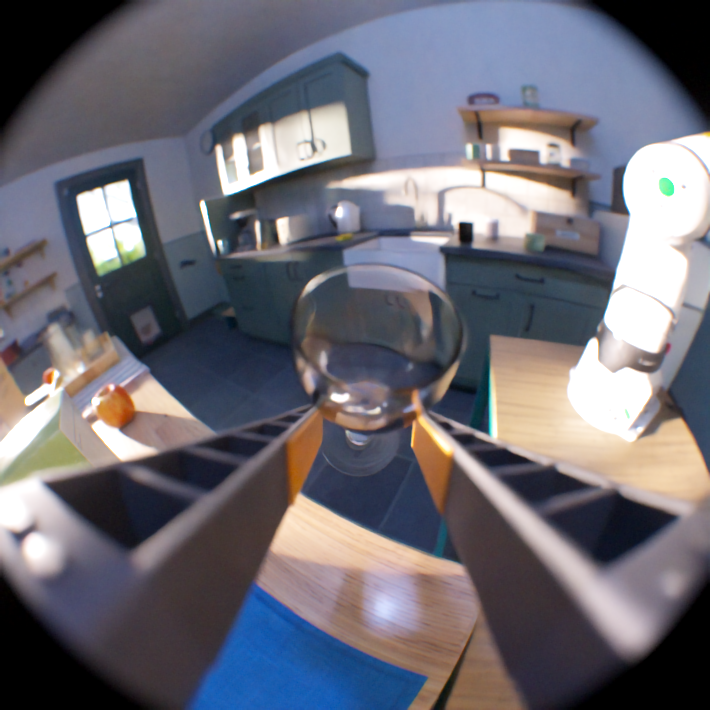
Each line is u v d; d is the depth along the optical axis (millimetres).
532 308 982
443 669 77
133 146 1599
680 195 71
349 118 1120
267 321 2112
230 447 51
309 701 59
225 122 1421
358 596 138
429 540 819
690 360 735
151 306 2488
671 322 158
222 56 882
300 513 206
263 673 77
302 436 63
